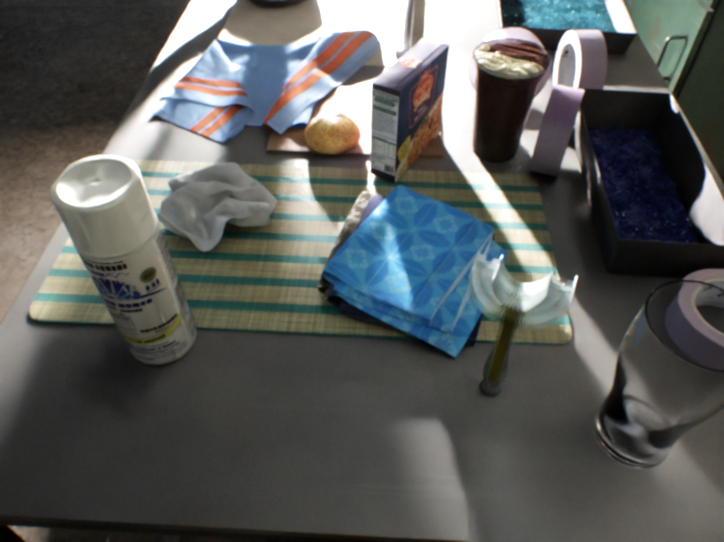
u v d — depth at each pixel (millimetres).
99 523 478
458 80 944
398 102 676
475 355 586
